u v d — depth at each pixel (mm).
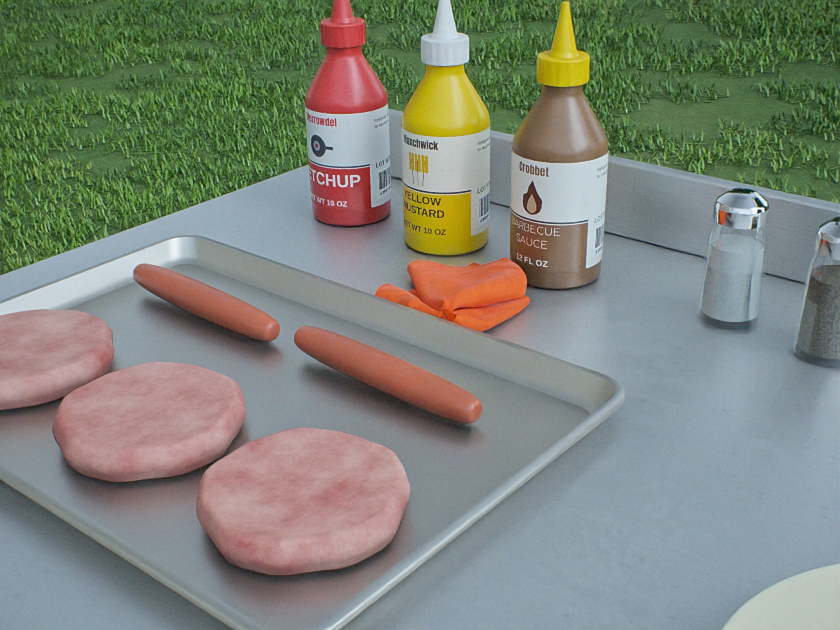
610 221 856
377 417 619
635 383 651
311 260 826
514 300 740
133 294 773
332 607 478
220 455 580
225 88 4799
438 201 806
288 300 759
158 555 512
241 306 704
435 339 691
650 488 555
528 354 649
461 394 602
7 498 558
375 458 546
